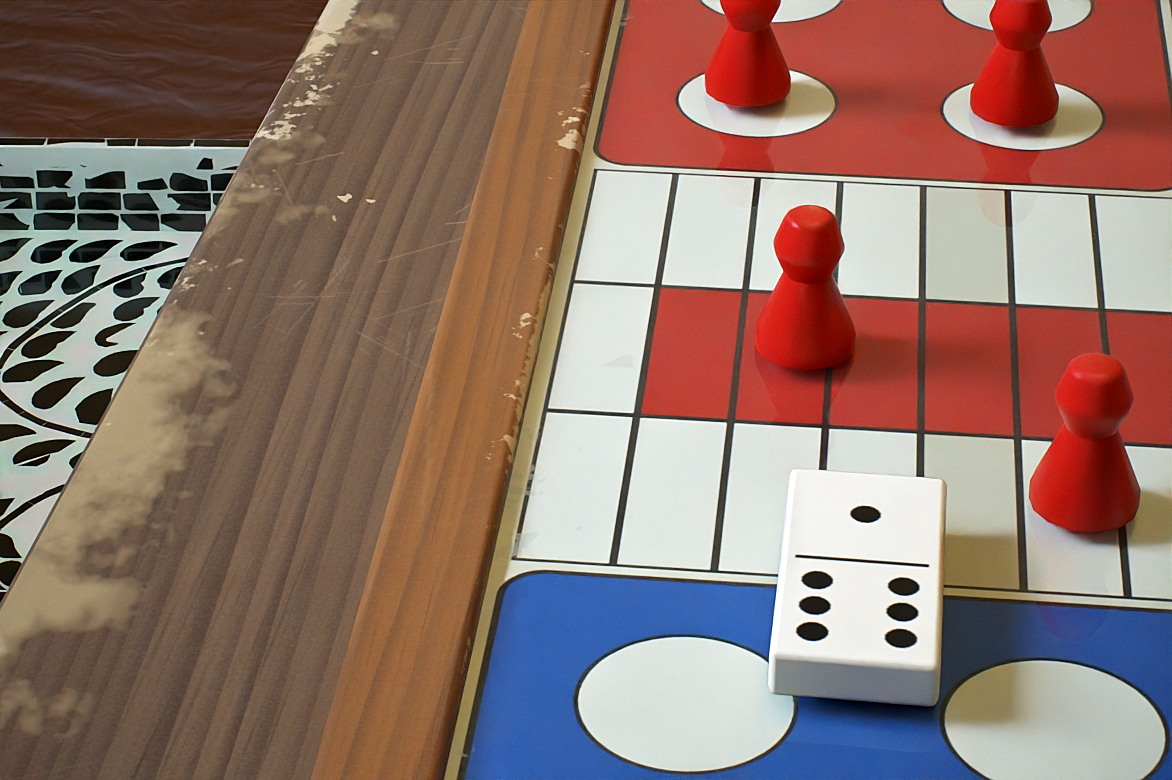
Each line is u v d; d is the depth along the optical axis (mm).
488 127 616
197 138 1511
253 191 592
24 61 1591
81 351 1315
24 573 482
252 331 546
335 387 529
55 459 1243
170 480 504
